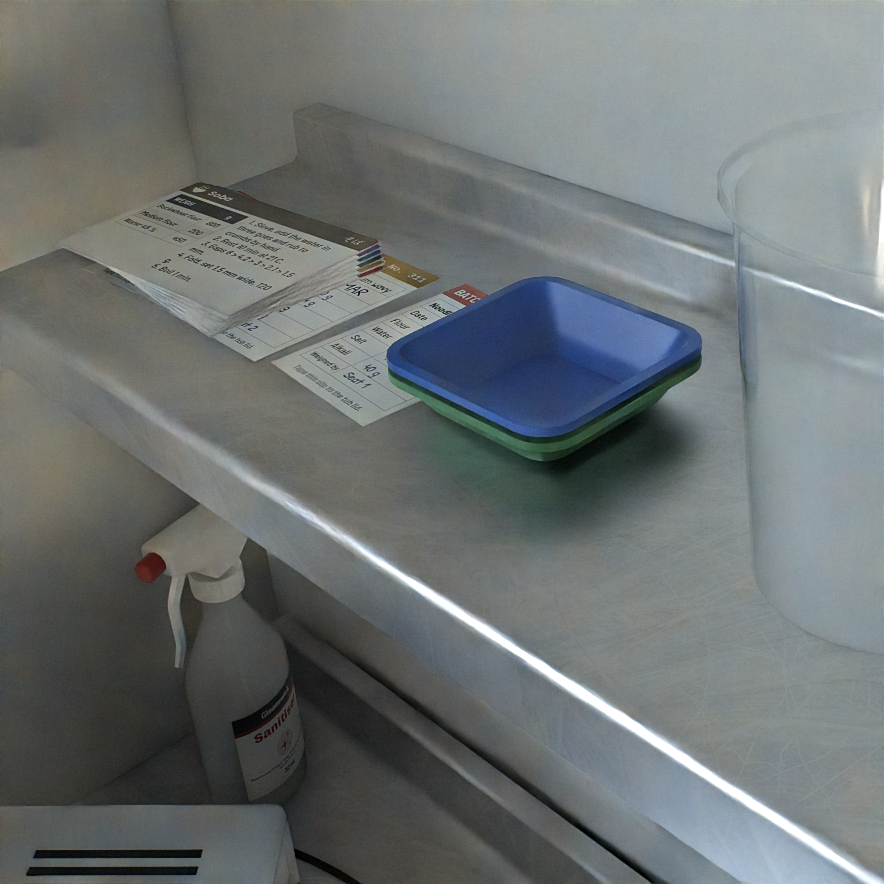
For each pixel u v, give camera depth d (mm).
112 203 951
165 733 1162
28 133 892
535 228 701
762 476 520
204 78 927
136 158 951
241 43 875
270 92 873
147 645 1114
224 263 707
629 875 904
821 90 564
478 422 525
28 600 1022
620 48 637
